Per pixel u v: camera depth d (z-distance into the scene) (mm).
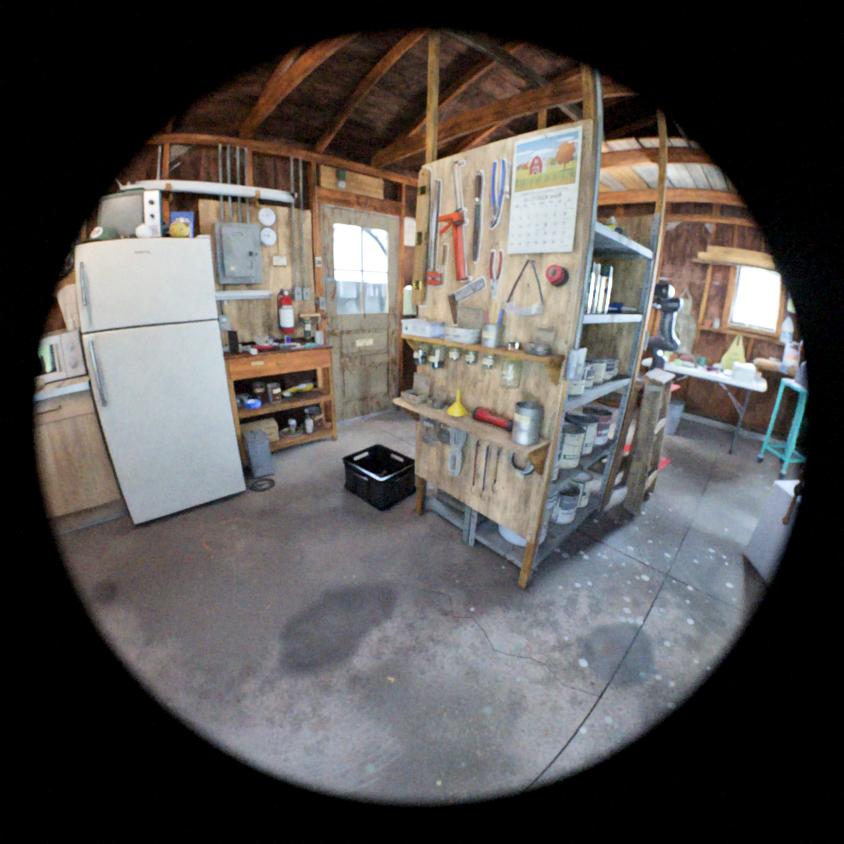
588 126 924
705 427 3725
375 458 2547
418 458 1961
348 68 1876
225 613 1380
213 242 2279
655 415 1969
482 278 1370
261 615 1391
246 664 1172
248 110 2031
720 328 3542
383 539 1903
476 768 876
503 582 1627
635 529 2003
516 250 1217
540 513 1429
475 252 1348
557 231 1087
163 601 1391
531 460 1246
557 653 1263
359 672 1186
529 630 1370
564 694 1102
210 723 928
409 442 3147
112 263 1423
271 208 2470
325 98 2120
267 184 2481
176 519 1958
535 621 1413
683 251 3705
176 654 1159
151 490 1834
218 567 1631
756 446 3210
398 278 3477
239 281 2404
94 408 1664
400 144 2655
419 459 1956
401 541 1892
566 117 2696
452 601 1517
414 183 3266
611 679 1139
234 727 937
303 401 2811
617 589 1565
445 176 1385
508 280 1283
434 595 1548
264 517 2043
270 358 2520
